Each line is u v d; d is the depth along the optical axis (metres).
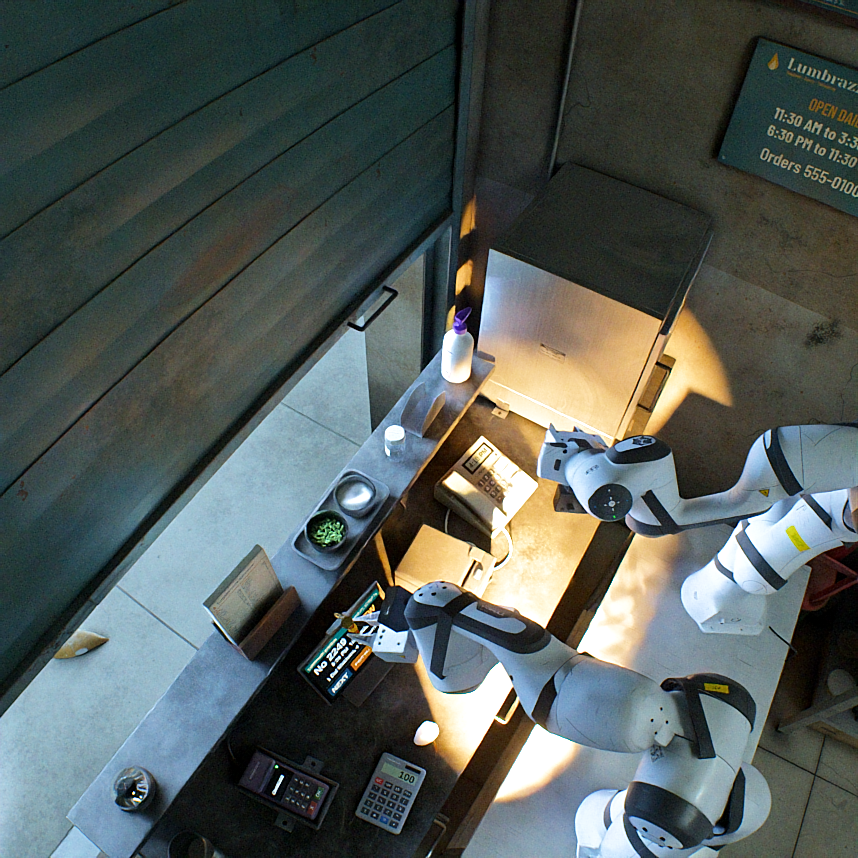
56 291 0.771
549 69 1.572
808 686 2.237
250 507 2.692
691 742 0.674
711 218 1.619
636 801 0.658
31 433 0.818
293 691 1.382
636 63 1.439
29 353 0.767
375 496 1.419
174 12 0.737
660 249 1.500
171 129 0.822
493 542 1.622
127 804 1.018
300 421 2.968
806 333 1.682
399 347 2.260
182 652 2.300
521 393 1.778
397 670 1.420
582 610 2.311
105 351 0.889
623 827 0.881
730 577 1.306
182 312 0.996
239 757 1.286
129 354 0.929
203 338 1.059
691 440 2.225
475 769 2.081
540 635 0.818
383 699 1.378
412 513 1.668
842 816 1.944
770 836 1.918
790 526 1.125
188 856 1.153
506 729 2.168
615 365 1.516
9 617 0.894
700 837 0.629
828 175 1.346
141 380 0.965
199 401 1.133
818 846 1.889
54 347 0.796
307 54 0.981
